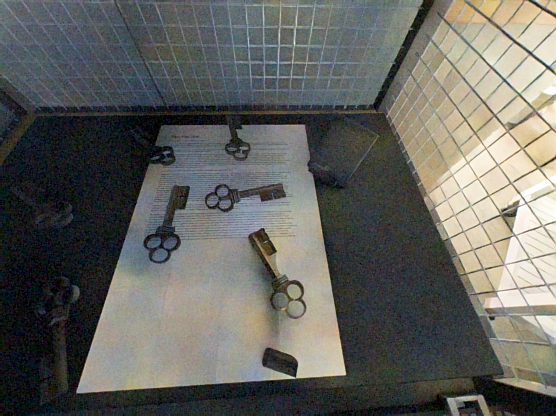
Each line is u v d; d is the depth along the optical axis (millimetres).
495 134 1541
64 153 377
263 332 253
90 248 295
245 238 310
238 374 233
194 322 256
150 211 326
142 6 334
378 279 288
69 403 217
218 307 264
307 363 240
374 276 290
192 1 332
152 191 344
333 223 327
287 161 385
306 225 323
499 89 553
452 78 519
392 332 258
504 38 448
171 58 401
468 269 1047
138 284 274
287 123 435
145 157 378
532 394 210
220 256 296
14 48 373
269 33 375
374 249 309
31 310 256
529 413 213
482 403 223
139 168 366
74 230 307
